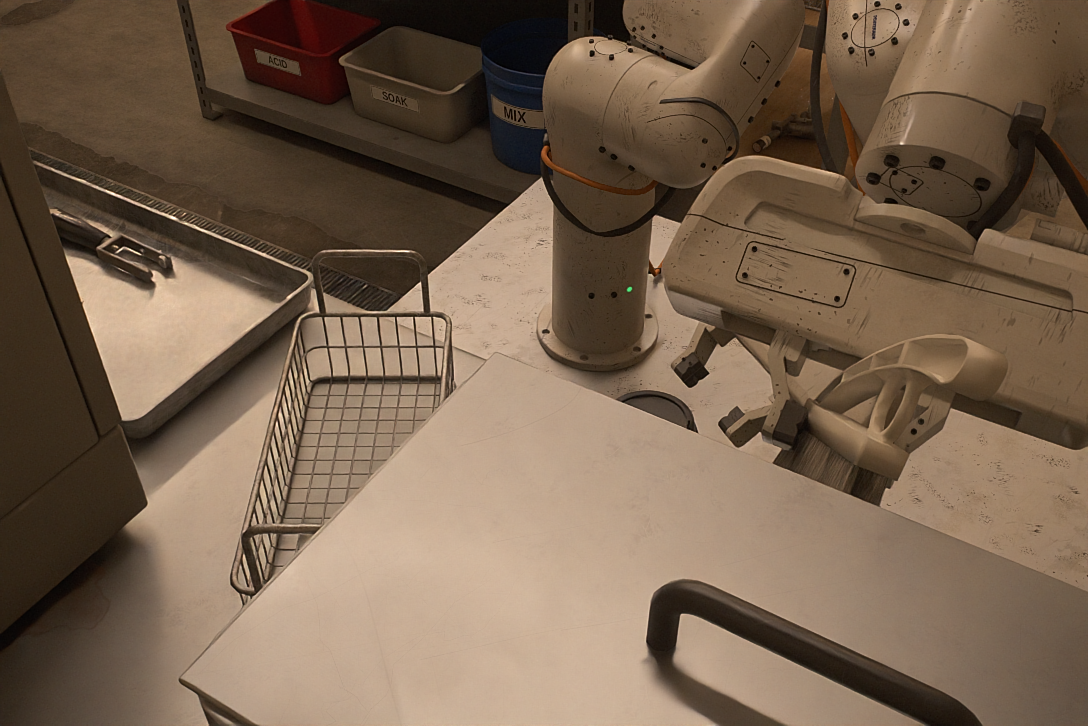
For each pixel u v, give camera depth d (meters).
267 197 2.721
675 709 0.318
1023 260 0.465
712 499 0.378
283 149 2.894
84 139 2.927
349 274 2.484
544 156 0.984
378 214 2.667
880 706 0.319
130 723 0.656
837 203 0.490
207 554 0.752
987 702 0.320
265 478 0.805
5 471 0.641
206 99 2.965
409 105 2.700
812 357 0.503
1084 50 0.491
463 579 0.352
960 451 1.008
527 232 1.269
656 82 0.889
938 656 0.332
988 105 0.476
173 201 2.705
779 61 0.913
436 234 2.604
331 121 2.807
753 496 0.380
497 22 2.927
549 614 0.342
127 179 2.779
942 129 0.474
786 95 2.508
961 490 0.972
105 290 0.966
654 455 0.394
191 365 0.892
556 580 0.352
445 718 0.315
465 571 0.355
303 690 0.322
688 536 0.366
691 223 0.506
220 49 3.335
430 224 2.636
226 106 2.941
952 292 0.468
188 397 0.854
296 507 0.784
